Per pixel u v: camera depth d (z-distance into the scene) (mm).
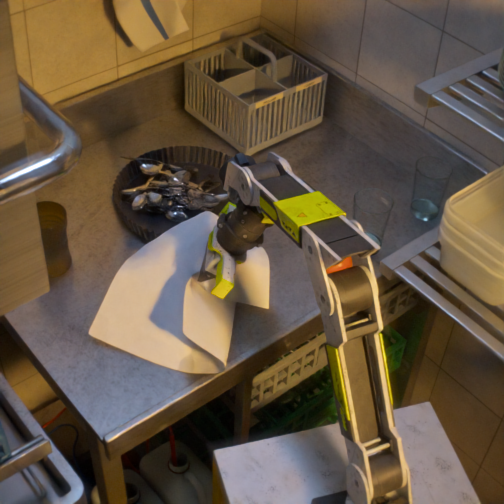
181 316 1397
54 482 1321
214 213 1632
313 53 1856
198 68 1856
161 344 1372
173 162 1741
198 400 1337
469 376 1900
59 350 1368
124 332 1379
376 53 1698
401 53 1641
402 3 1578
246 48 1885
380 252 1578
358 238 1038
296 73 1855
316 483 1256
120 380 1331
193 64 1839
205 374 1349
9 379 2090
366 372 1115
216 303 1402
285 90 1718
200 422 1829
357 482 1114
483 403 1899
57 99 1694
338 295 1034
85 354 1365
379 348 1083
